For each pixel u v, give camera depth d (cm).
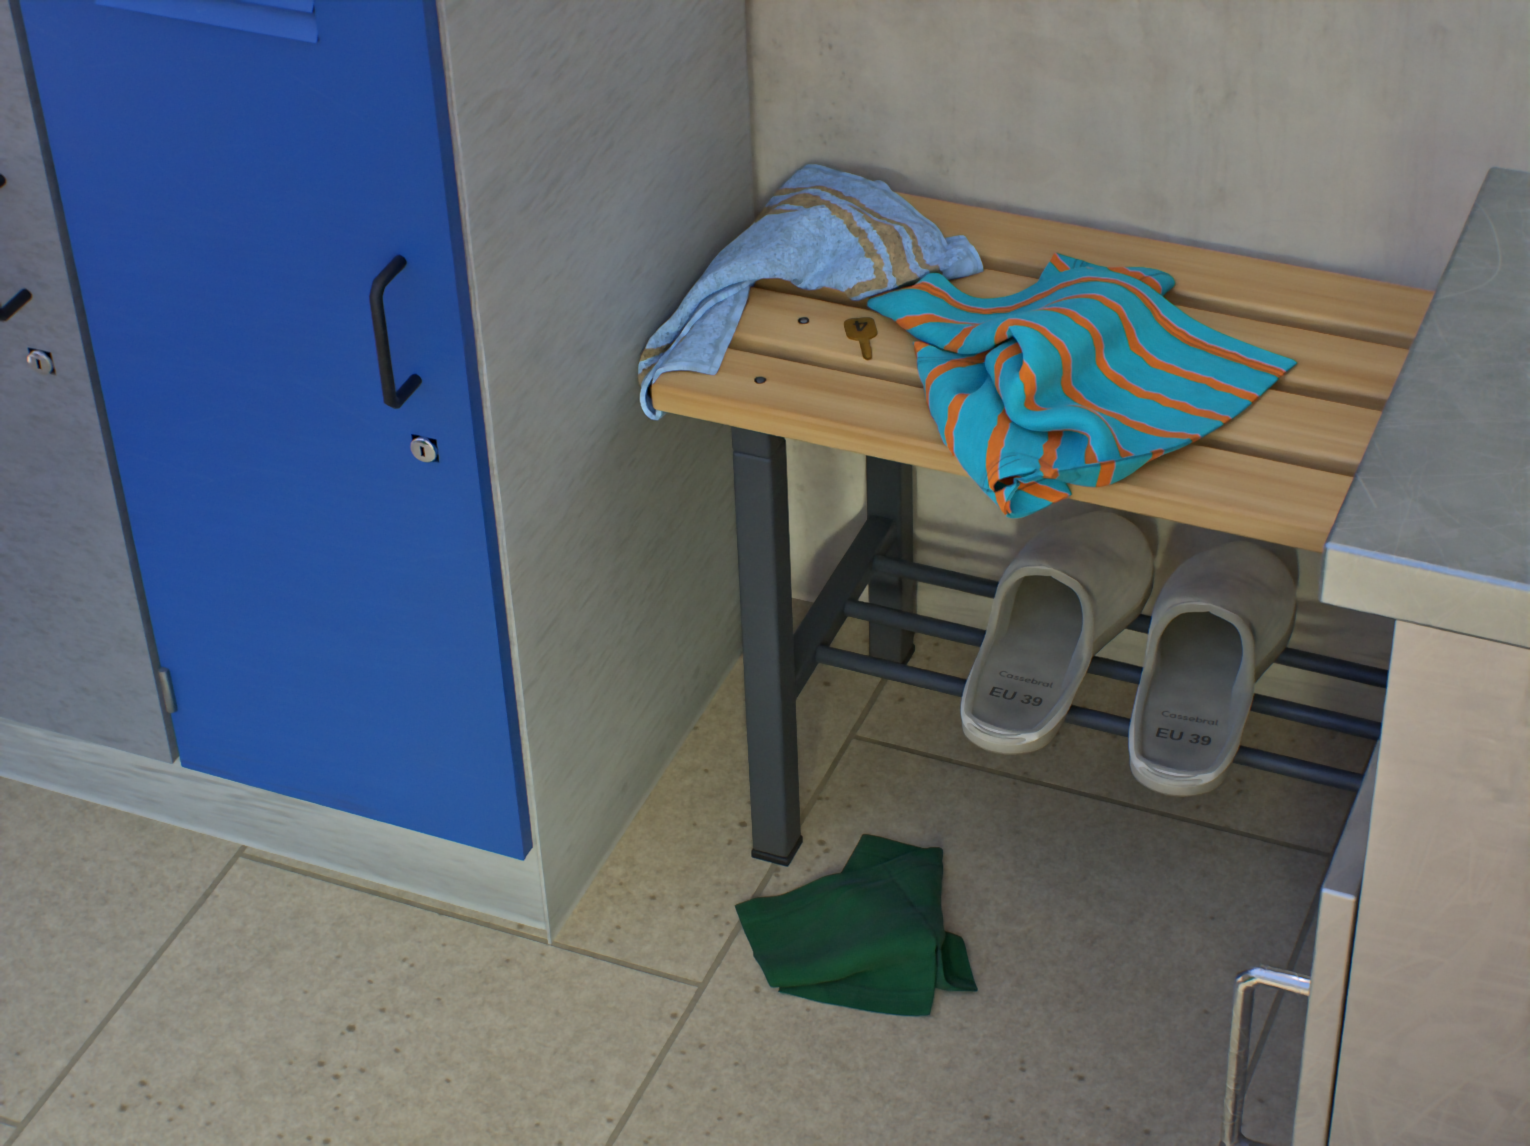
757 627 213.5
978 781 234.4
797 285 210.7
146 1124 209.2
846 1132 206.3
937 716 240.8
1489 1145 127.2
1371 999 124.8
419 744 211.2
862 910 220.6
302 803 225.5
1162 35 207.1
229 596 209.8
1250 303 207.8
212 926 224.6
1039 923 221.8
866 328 206.5
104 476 207.4
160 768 230.0
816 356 205.3
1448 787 116.3
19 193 193.9
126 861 230.6
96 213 192.2
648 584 224.3
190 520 206.5
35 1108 210.7
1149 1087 208.6
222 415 198.9
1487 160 202.9
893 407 199.2
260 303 191.1
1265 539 189.4
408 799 215.4
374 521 199.2
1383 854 119.7
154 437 202.9
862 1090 209.3
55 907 226.9
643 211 207.6
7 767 238.0
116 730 224.3
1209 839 228.3
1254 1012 213.9
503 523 197.1
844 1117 207.4
